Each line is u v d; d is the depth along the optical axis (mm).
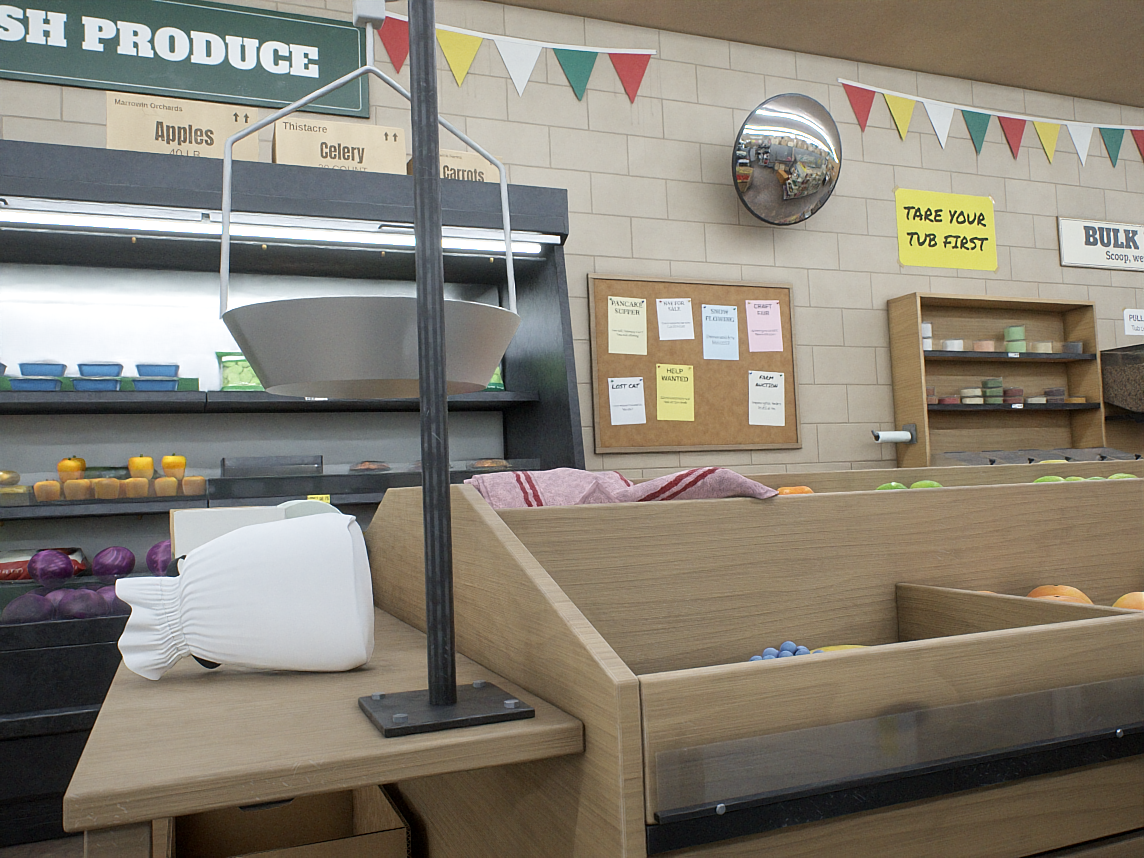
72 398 3076
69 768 2680
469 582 1027
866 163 5114
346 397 1088
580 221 4447
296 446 3759
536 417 3723
